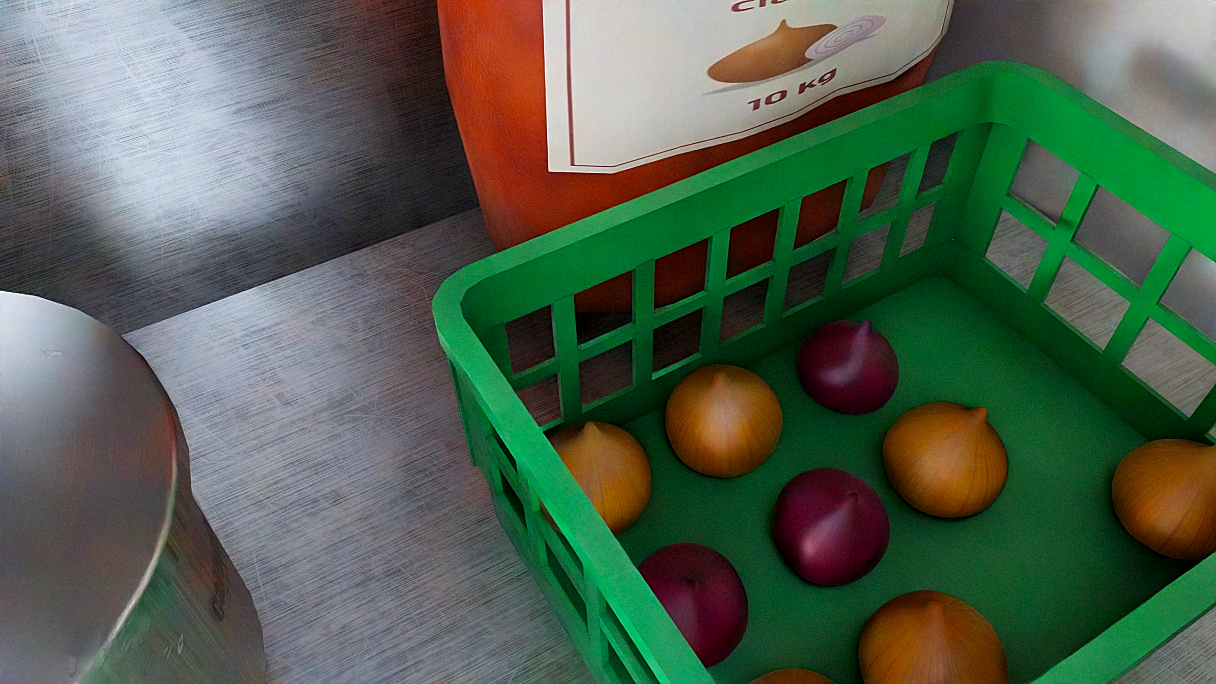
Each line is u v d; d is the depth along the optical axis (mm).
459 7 516
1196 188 508
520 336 663
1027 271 704
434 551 552
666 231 507
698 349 655
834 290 638
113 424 374
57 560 331
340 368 645
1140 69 686
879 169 678
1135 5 671
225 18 611
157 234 686
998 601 525
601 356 651
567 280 491
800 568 512
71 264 668
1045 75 572
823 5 521
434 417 617
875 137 552
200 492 579
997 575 536
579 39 478
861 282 650
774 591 530
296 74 660
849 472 582
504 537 558
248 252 736
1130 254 753
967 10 802
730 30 503
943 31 624
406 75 705
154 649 369
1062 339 627
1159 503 514
